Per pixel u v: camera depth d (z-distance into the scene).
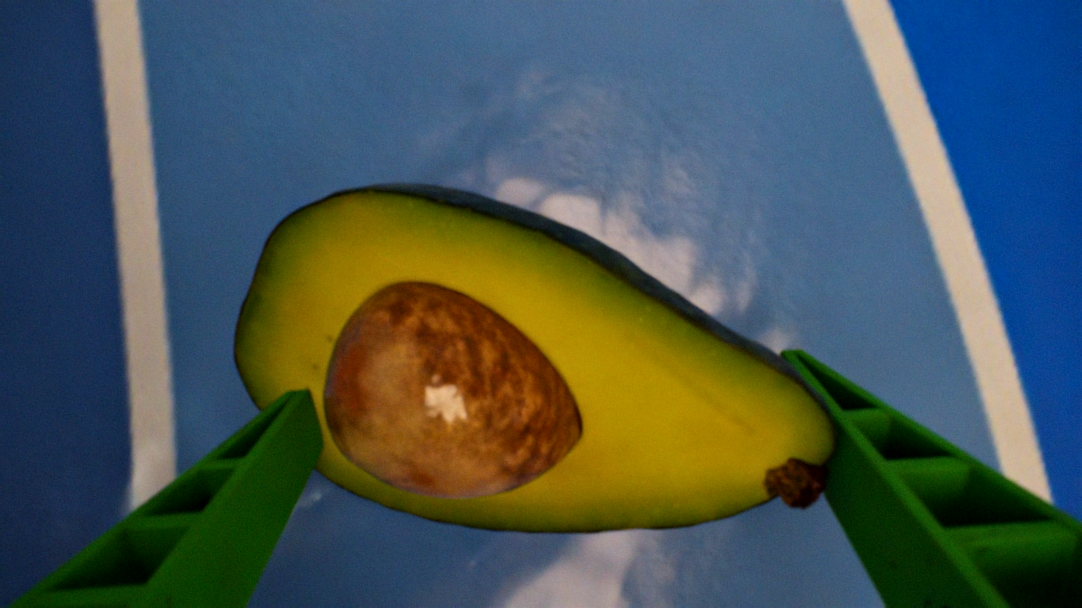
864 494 0.089
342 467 0.133
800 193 0.149
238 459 0.102
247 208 0.149
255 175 0.149
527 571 0.149
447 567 0.149
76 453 0.148
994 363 0.150
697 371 0.097
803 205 0.149
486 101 0.149
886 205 0.150
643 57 0.149
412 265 0.105
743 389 0.096
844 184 0.150
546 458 0.101
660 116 0.149
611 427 0.107
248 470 0.099
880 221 0.150
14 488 0.148
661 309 0.094
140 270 0.148
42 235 0.148
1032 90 0.150
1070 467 0.150
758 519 0.149
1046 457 0.150
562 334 0.102
